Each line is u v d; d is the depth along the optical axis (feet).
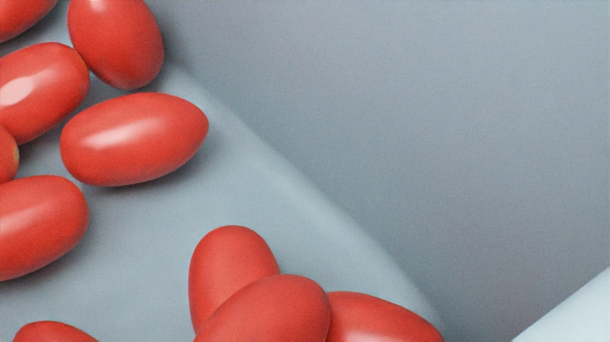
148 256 1.372
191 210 1.409
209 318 1.146
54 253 1.296
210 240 1.255
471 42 1.107
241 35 1.384
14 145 1.348
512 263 1.128
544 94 1.021
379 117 1.266
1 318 1.323
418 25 1.162
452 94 1.157
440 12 1.129
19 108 1.378
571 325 0.282
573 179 0.986
